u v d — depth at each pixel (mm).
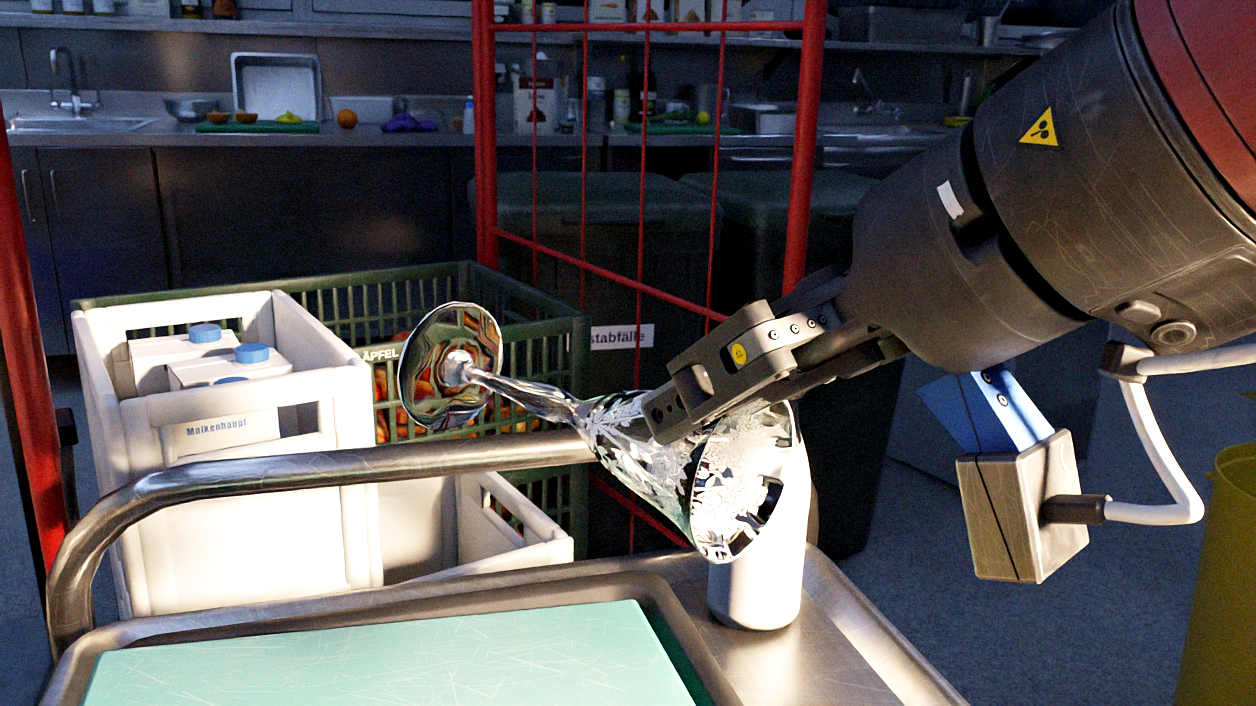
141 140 3098
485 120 1548
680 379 344
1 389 1528
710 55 4271
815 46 916
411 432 1195
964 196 279
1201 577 1657
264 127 3258
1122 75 241
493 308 1553
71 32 3538
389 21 3852
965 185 279
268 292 1011
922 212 290
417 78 3942
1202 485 2853
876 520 2576
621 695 495
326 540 818
